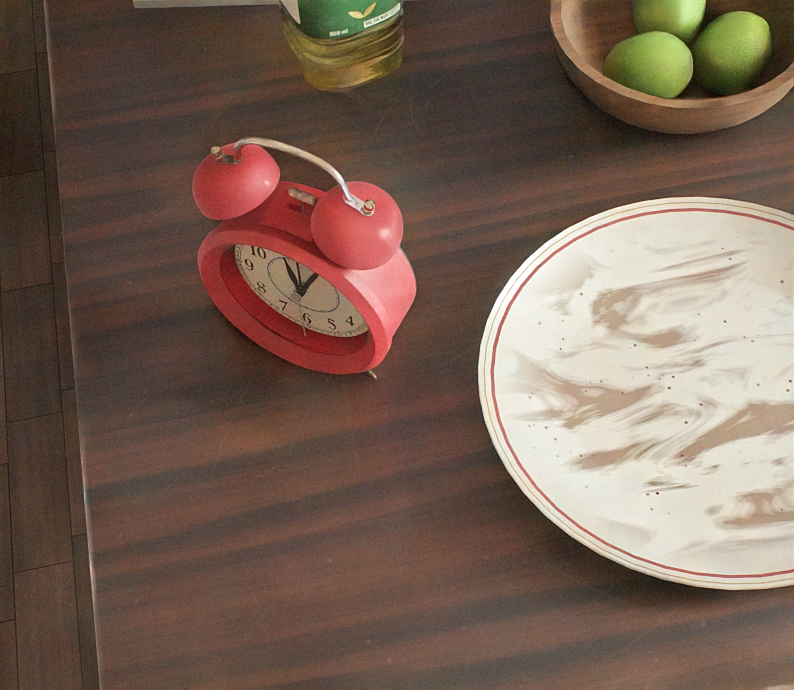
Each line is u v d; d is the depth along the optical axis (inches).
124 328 31.60
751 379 29.80
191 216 33.46
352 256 25.93
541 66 35.92
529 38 36.55
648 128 32.97
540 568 27.69
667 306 31.02
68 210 33.74
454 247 32.56
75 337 31.52
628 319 30.85
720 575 26.64
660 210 31.96
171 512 28.79
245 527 28.51
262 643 27.02
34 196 73.80
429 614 27.22
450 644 26.84
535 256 31.27
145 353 31.17
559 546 27.96
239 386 30.54
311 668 26.68
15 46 80.66
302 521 28.54
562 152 34.15
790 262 31.25
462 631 26.99
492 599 27.35
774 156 33.78
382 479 29.03
